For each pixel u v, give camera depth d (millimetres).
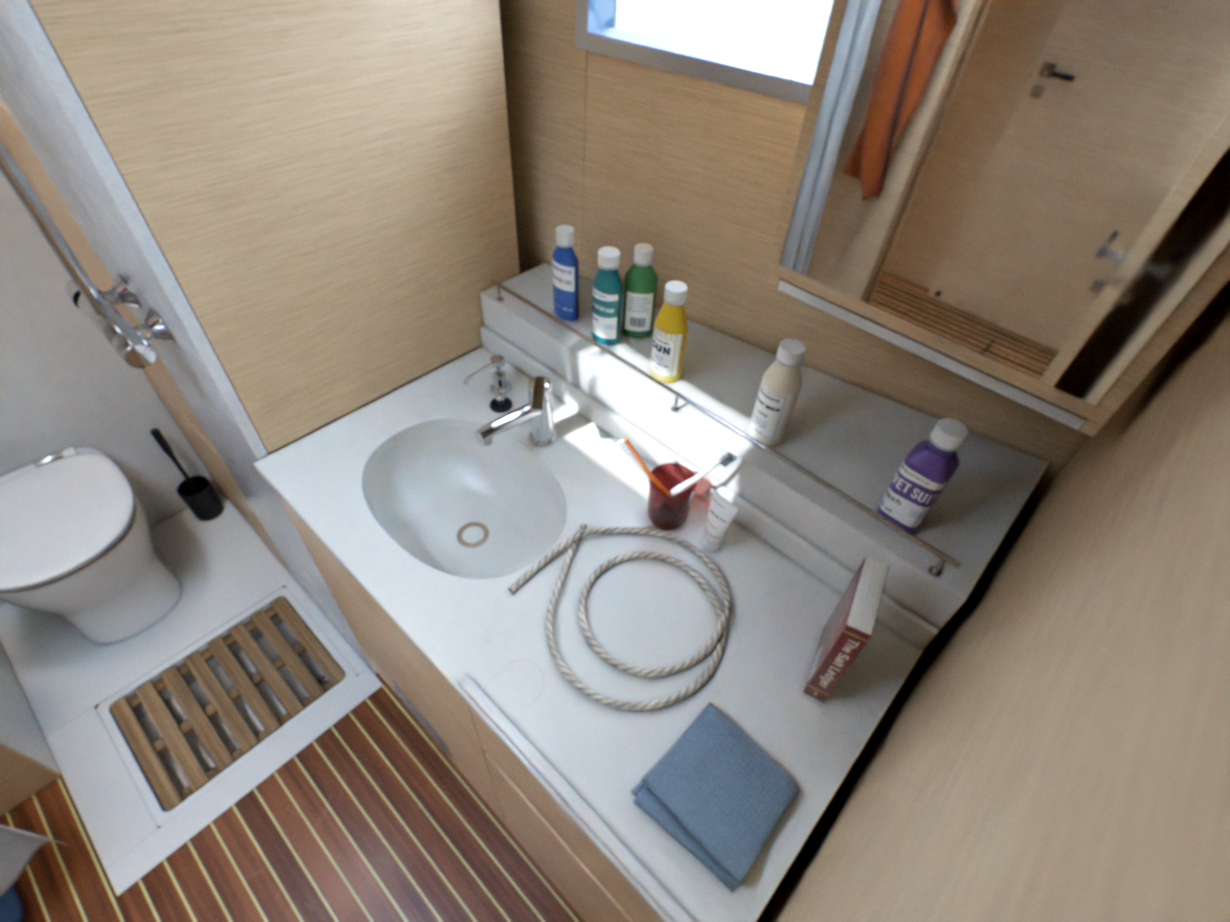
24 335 1539
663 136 1069
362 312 1104
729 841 715
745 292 1155
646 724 822
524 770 866
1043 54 563
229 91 794
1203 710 202
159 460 1946
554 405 1247
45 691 1664
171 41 729
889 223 731
